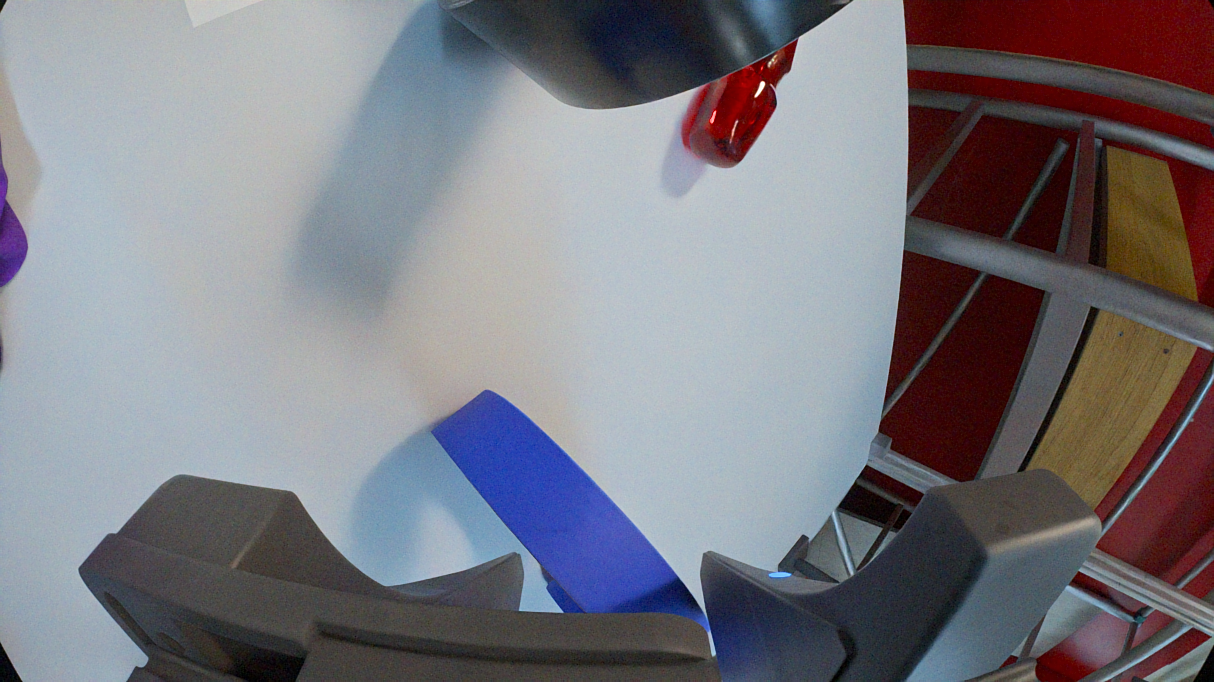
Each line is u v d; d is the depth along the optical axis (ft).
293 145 0.415
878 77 1.169
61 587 0.318
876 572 0.164
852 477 2.286
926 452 5.891
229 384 0.439
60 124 0.252
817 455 1.728
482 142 0.550
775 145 0.931
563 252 0.682
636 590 0.382
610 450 0.892
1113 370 1.478
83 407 0.329
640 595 0.382
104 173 0.297
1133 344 1.355
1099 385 1.563
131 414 0.368
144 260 0.347
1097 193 2.156
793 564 1.972
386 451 0.594
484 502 0.732
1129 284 1.213
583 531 0.386
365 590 0.177
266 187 0.411
